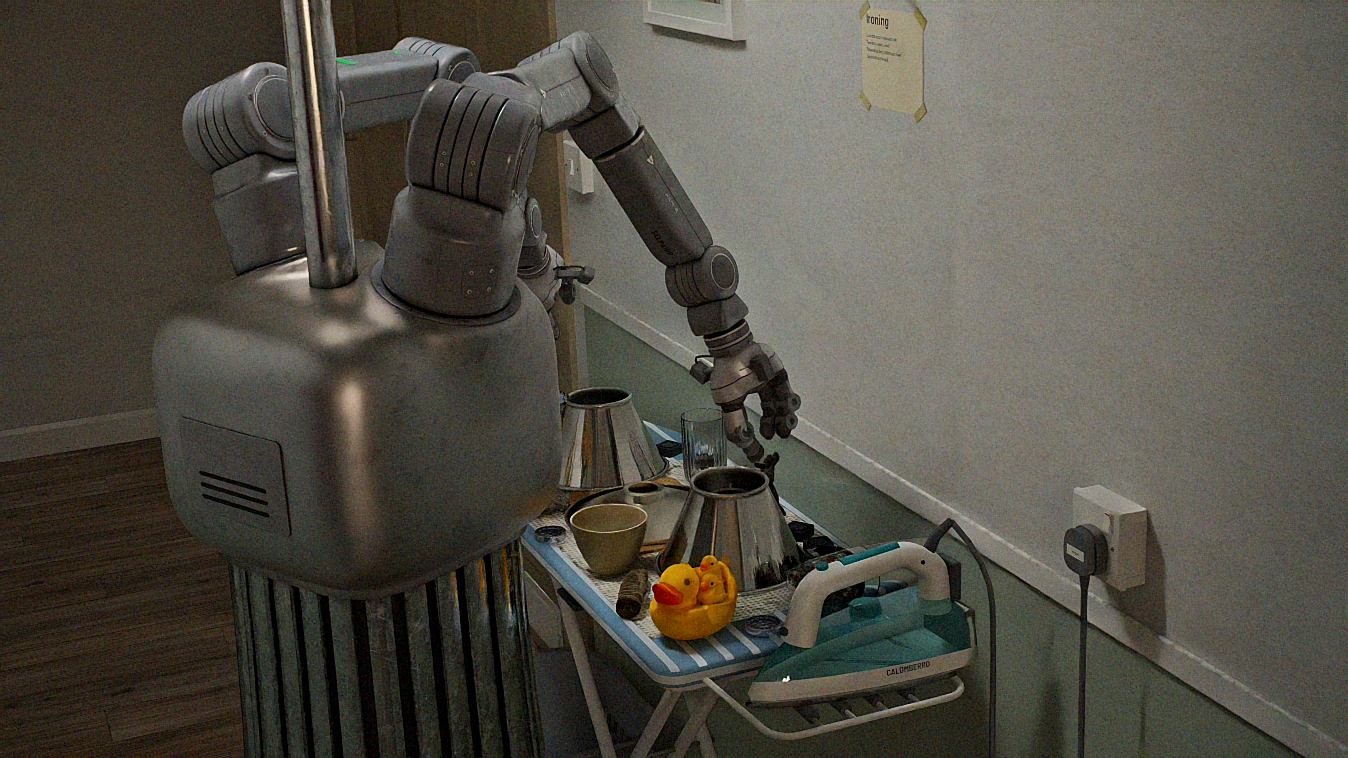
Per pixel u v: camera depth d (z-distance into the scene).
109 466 5.432
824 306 2.443
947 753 2.312
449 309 1.795
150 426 5.669
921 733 2.371
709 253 2.200
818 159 2.392
